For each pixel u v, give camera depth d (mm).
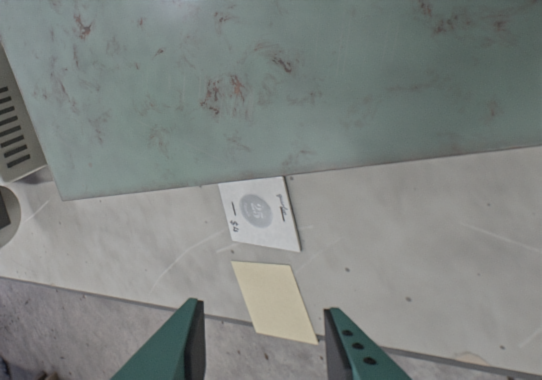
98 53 244
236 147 199
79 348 2068
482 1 130
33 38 281
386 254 259
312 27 164
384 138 156
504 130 133
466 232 229
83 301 1947
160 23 211
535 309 217
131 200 399
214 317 364
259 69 182
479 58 133
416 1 140
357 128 162
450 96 140
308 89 170
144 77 226
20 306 2385
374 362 104
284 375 1302
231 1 183
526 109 129
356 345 112
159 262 394
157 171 235
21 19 285
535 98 127
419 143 149
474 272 231
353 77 158
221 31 190
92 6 239
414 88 147
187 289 378
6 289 2452
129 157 247
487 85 134
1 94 401
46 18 268
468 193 225
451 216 232
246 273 331
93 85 253
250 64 184
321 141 172
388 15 147
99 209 434
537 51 124
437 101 143
